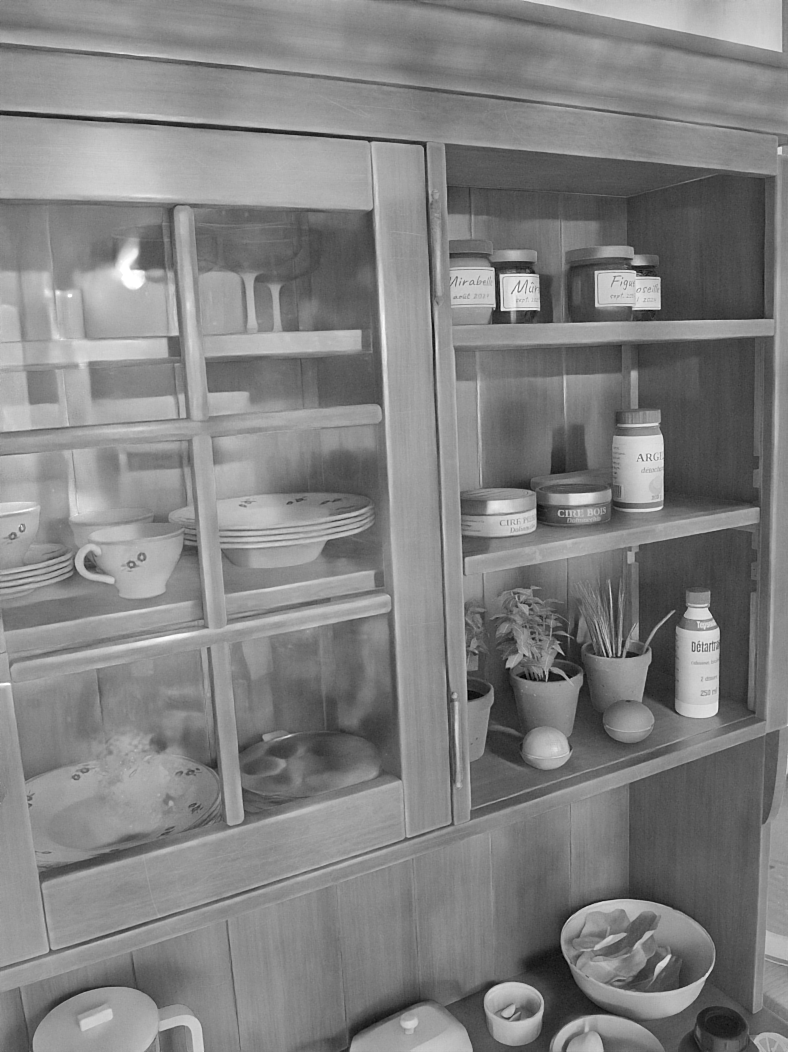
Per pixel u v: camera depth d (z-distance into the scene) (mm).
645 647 1191
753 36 1413
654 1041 1143
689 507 1144
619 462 1125
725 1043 967
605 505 1062
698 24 1355
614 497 1145
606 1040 1182
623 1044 1174
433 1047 1150
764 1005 1304
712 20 1368
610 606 1225
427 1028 1179
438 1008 1221
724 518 1093
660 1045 1131
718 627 1158
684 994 1200
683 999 1205
